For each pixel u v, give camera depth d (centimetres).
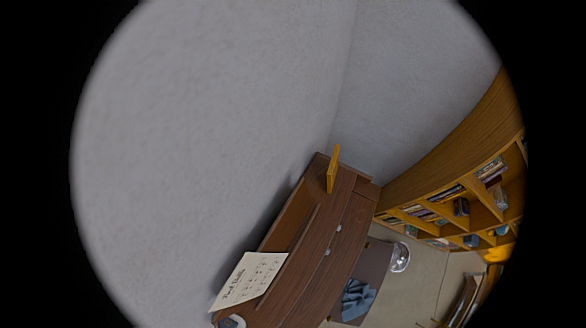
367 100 58.1
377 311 67.1
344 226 52.5
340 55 34.6
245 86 12.0
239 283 21.7
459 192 36.9
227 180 16.4
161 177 7.4
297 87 22.0
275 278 36.6
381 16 22.5
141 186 5.7
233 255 27.3
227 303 18.6
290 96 21.5
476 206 39.1
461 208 42.0
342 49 33.4
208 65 7.2
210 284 20.0
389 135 66.6
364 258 65.4
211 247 17.5
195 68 6.4
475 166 20.4
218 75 8.6
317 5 11.8
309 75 23.6
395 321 53.8
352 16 25.3
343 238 49.8
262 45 10.4
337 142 97.6
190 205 11.5
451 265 70.1
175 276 9.9
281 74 16.2
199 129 9.6
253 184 23.7
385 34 28.0
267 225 45.6
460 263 65.1
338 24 21.3
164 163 7.4
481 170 24.4
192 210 11.9
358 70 47.8
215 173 13.8
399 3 13.9
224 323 21.3
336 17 18.5
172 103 6.3
